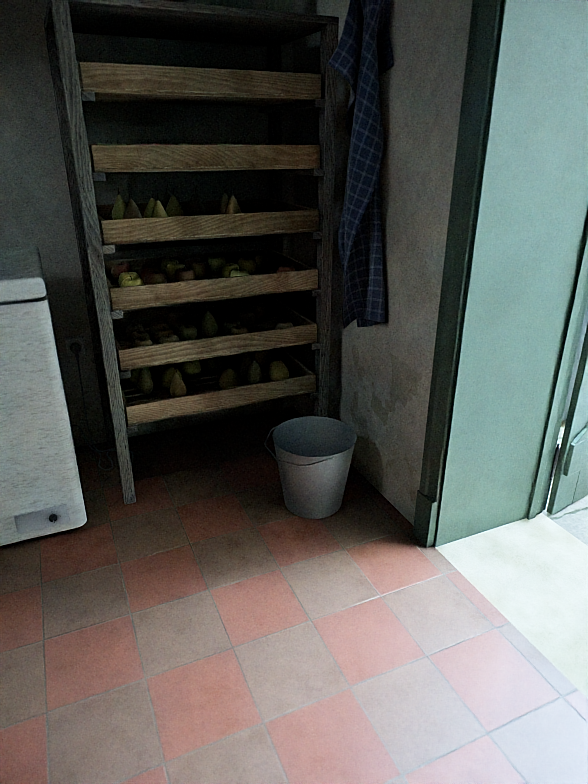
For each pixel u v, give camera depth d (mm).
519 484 1851
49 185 1977
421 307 1658
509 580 1664
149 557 1751
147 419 1928
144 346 1835
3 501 1685
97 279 1681
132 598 1595
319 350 2097
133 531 1866
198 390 2157
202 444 2398
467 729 1245
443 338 1558
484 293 1486
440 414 1639
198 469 2217
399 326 1780
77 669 1382
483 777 1152
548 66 1309
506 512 1879
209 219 1762
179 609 1558
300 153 1801
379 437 2012
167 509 1977
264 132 2206
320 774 1156
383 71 1640
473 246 1417
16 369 1561
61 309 2145
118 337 2106
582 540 1831
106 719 1264
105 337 1754
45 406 1631
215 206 2187
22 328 1528
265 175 2270
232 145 1708
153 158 1633
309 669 1383
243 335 1957
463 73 1353
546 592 1621
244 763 1176
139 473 2189
